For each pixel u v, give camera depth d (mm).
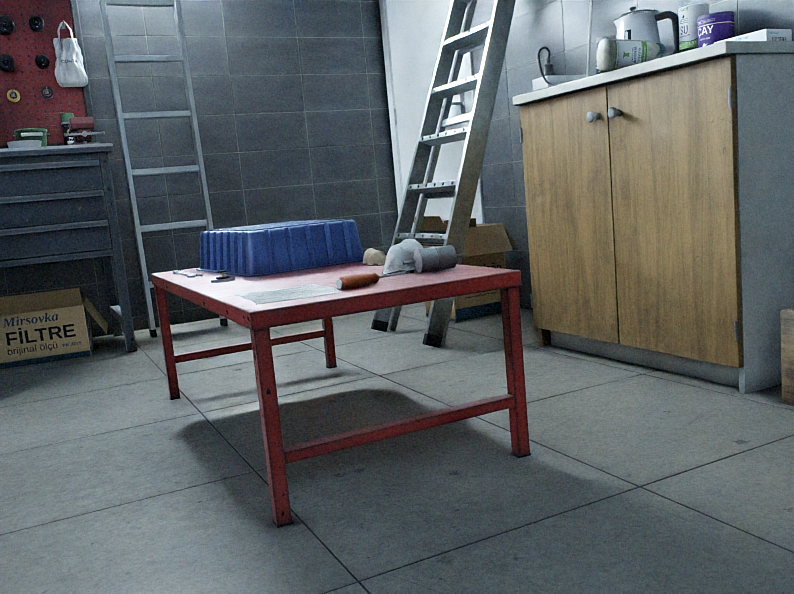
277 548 1332
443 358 2686
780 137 1936
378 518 1417
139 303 3984
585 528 1301
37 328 3263
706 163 1941
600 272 2364
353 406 2182
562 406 2000
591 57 2917
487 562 1216
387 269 1753
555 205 2515
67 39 3647
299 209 4334
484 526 1344
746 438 1650
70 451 2003
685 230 2035
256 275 2002
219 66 4061
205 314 4145
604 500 1405
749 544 1196
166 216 4007
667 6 2554
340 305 1428
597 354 2525
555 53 3101
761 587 1074
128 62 3696
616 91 2190
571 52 3014
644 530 1274
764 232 1941
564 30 3032
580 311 2479
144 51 3885
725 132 1876
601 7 2830
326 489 1581
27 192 3134
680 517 1309
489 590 1132
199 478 1714
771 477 1438
